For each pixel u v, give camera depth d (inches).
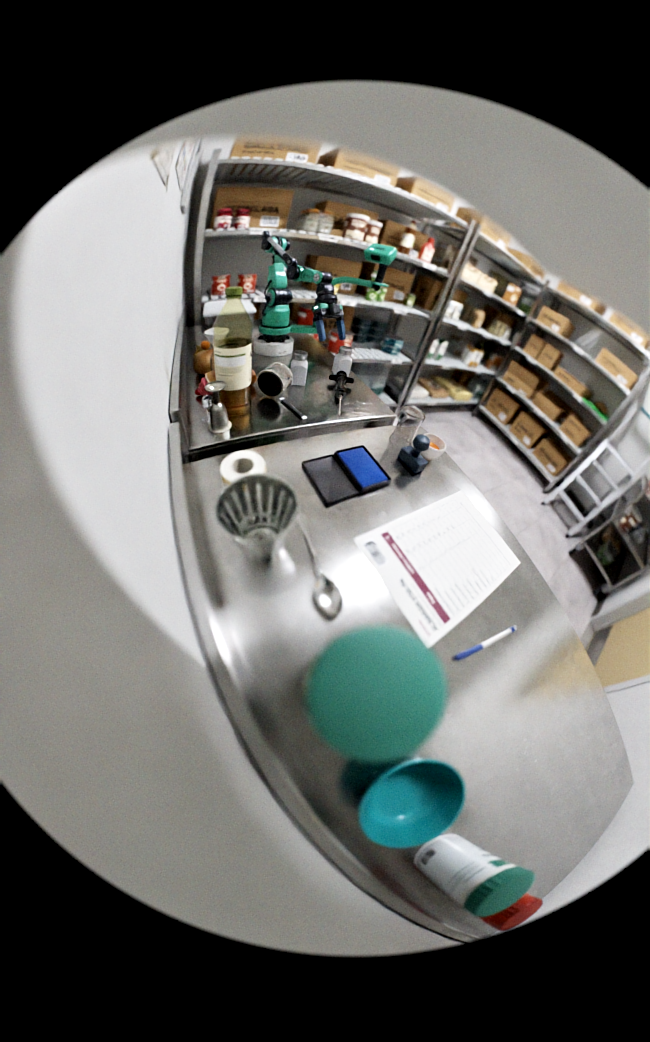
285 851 2.80
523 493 85.77
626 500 69.78
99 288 2.71
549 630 16.07
